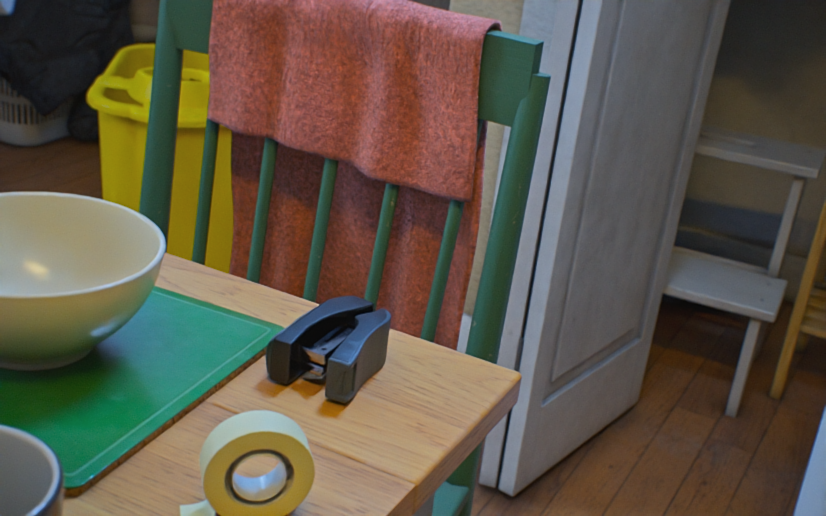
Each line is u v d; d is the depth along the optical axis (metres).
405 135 1.095
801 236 2.720
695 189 2.795
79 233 0.766
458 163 1.071
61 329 0.653
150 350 0.731
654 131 1.867
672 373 2.380
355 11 1.075
